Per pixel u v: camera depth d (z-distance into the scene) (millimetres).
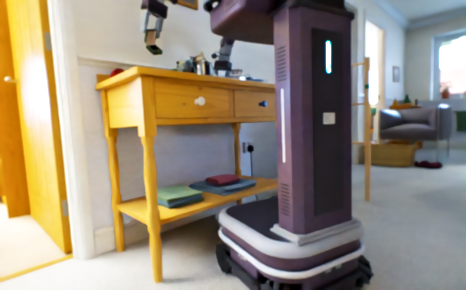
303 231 729
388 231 1340
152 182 941
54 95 1181
